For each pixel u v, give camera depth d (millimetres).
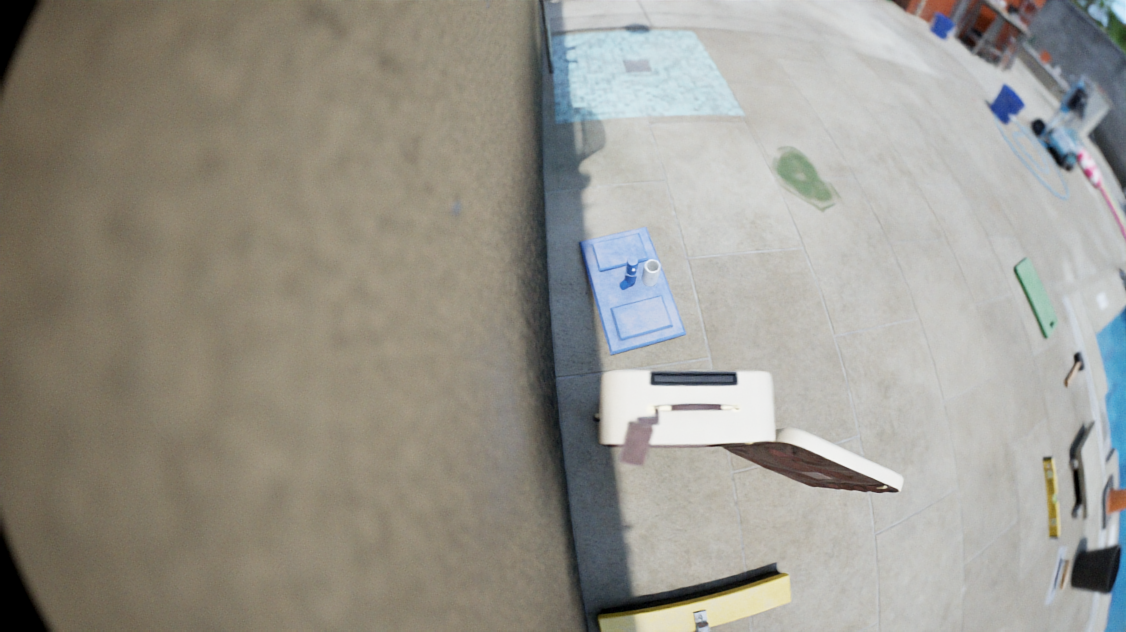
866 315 971
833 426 846
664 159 1192
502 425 378
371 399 152
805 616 642
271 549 66
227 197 71
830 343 937
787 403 874
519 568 320
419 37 213
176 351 50
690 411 501
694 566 719
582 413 869
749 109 1328
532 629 297
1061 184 1461
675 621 608
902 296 998
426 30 224
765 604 614
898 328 954
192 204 56
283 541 73
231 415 68
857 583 665
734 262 1035
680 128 1260
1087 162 1592
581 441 842
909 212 1145
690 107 1321
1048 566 510
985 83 1957
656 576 711
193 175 55
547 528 499
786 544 730
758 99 1362
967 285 1023
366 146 160
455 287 295
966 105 1636
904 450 805
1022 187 1327
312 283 118
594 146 1215
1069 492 623
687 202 1118
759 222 1094
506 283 492
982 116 1615
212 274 66
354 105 144
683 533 753
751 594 625
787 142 1254
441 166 276
